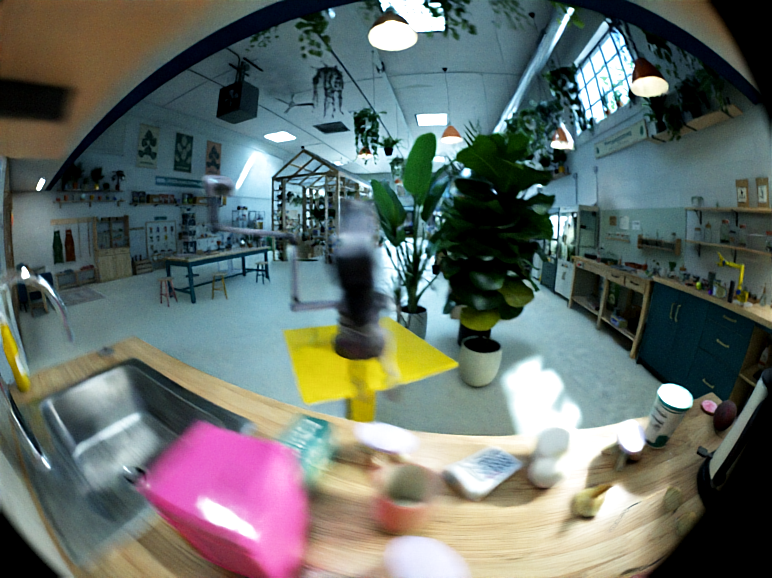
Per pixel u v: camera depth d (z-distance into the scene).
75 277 4.203
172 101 6.120
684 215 1.233
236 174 10.275
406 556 0.156
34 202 2.941
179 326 2.970
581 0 0.522
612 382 1.401
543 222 1.509
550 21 2.445
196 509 0.122
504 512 0.220
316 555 0.186
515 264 1.747
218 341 2.686
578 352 2.052
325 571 0.161
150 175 6.396
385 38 2.341
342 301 0.332
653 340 1.295
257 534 0.123
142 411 0.565
